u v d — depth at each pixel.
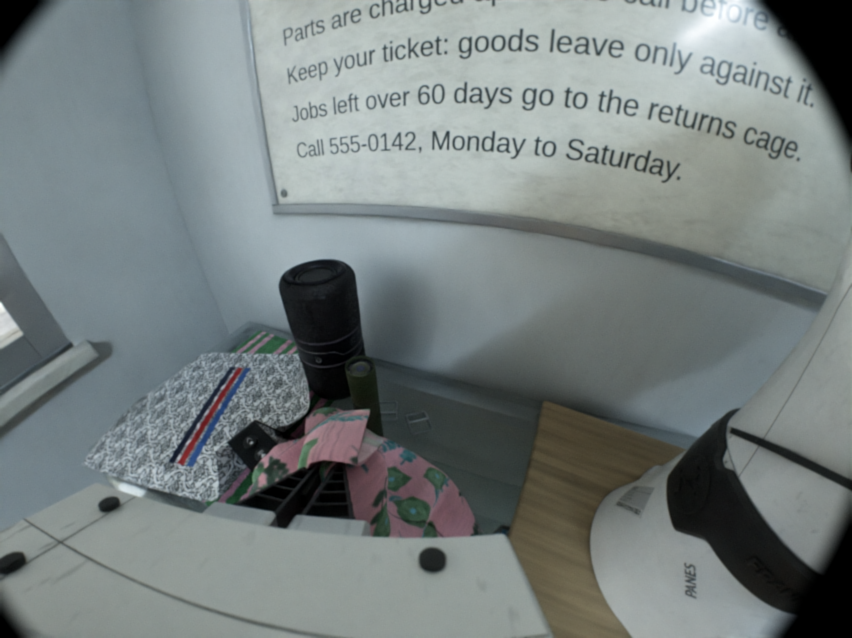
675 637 0.088
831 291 0.059
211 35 0.214
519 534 0.190
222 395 0.327
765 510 0.066
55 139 0.207
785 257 0.132
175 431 0.276
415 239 0.284
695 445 0.125
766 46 0.074
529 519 0.199
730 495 0.083
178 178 0.371
